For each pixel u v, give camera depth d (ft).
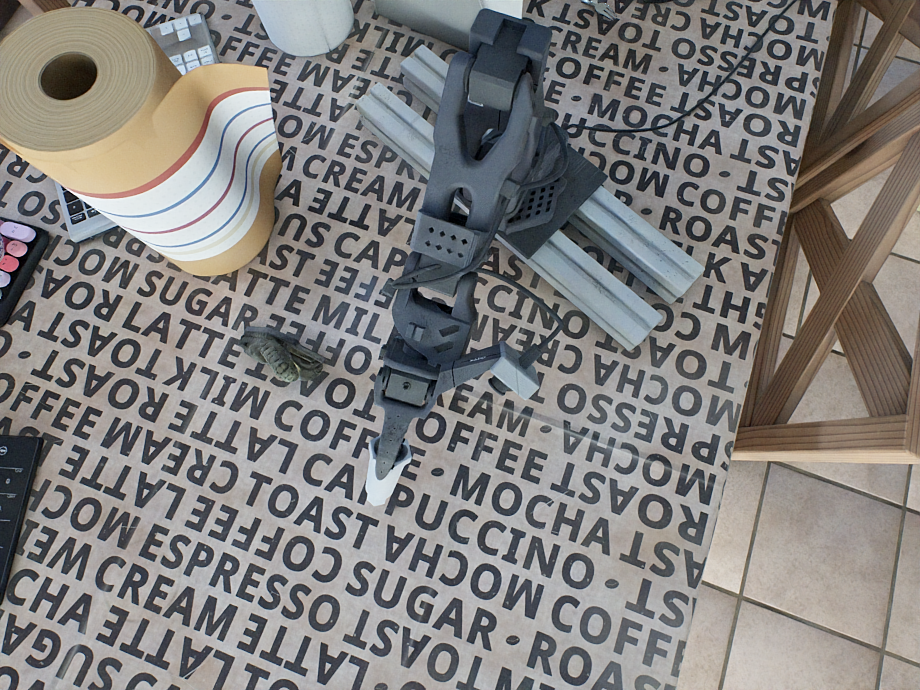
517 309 1.931
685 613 1.668
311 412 1.832
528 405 1.841
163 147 1.351
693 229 2.014
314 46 2.164
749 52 2.204
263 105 1.625
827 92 2.937
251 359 1.880
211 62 2.159
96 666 1.631
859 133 2.457
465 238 1.171
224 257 1.856
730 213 2.030
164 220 1.551
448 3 2.026
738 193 2.052
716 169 2.080
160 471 1.780
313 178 2.064
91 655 1.639
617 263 1.978
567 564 1.710
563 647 1.649
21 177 2.060
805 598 4.016
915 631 3.961
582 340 1.902
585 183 1.892
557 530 1.737
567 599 1.684
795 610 3.994
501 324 1.916
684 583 1.690
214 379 1.861
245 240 1.863
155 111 1.280
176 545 1.721
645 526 1.739
